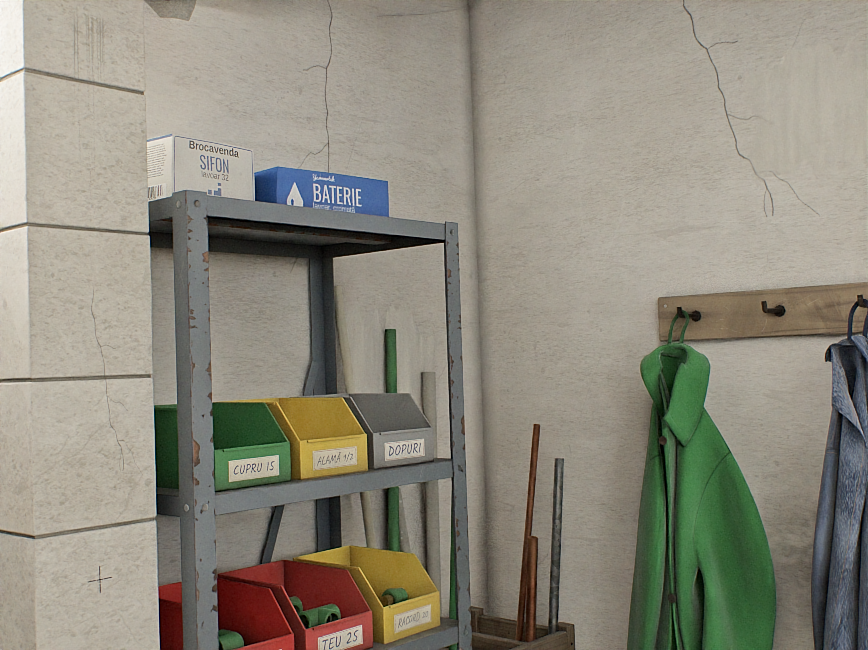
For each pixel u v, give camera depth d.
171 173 1.604
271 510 2.039
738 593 2.015
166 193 1.610
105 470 1.410
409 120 2.394
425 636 1.799
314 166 2.165
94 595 1.389
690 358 2.029
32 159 1.351
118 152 1.447
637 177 2.253
